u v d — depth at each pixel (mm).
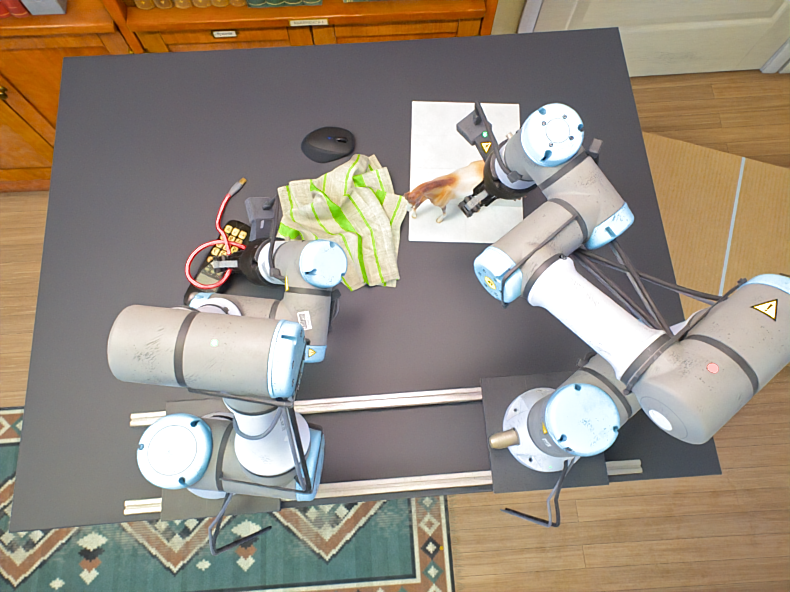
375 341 961
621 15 1870
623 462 887
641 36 1964
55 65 1439
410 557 1669
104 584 1643
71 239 1010
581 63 1130
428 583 1650
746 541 1696
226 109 1092
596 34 1150
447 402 924
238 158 1061
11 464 1737
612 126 1088
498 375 945
